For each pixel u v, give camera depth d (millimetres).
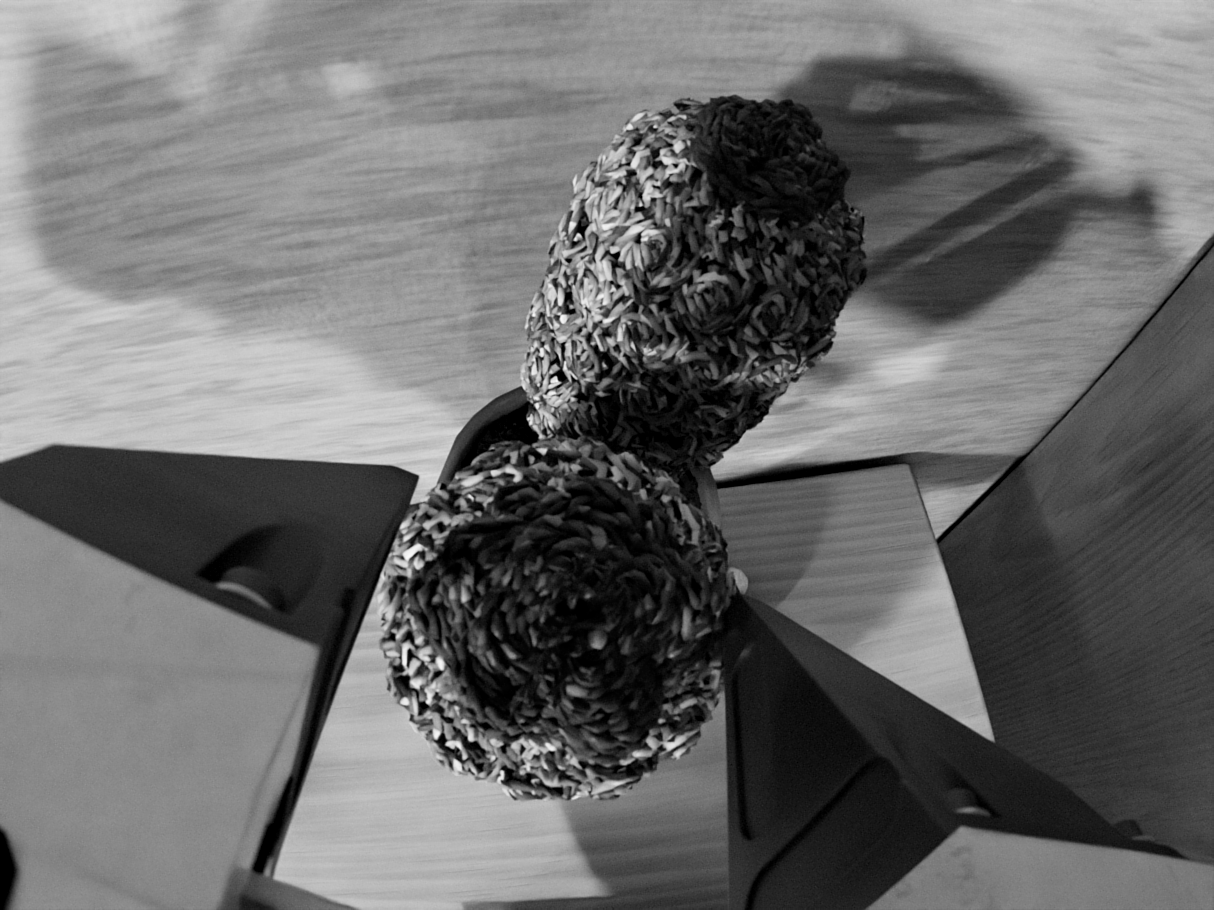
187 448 297
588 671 89
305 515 74
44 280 199
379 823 312
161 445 291
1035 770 82
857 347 320
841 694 87
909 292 291
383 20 160
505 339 276
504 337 275
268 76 165
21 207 174
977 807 65
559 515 105
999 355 345
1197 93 206
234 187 192
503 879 305
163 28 144
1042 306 313
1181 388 314
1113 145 227
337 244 220
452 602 100
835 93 201
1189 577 316
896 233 259
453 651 105
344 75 171
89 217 185
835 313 140
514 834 315
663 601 99
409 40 166
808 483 406
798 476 424
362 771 322
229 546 59
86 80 149
